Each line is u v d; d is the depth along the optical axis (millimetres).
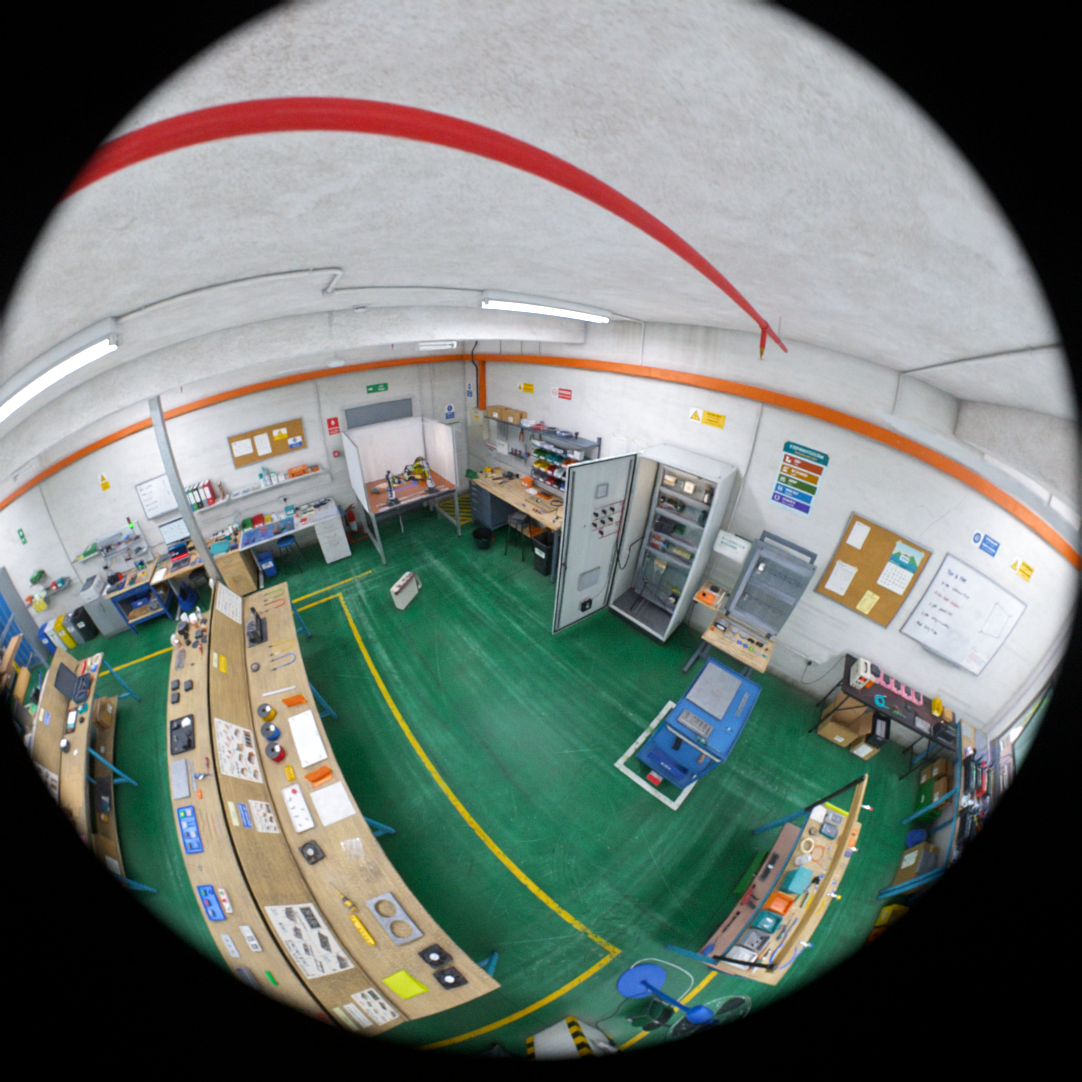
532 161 205
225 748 974
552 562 3978
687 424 2786
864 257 308
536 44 89
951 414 867
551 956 594
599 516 2820
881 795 854
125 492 2137
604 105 188
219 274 509
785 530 2283
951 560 997
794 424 2004
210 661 1408
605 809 1673
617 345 3076
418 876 1122
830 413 1690
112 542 1942
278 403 3570
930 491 1144
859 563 1745
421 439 5152
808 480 2024
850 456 1684
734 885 844
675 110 167
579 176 238
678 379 2638
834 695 1966
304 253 619
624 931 730
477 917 881
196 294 528
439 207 524
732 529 2707
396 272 1060
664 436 3020
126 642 1898
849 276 434
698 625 3262
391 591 3480
